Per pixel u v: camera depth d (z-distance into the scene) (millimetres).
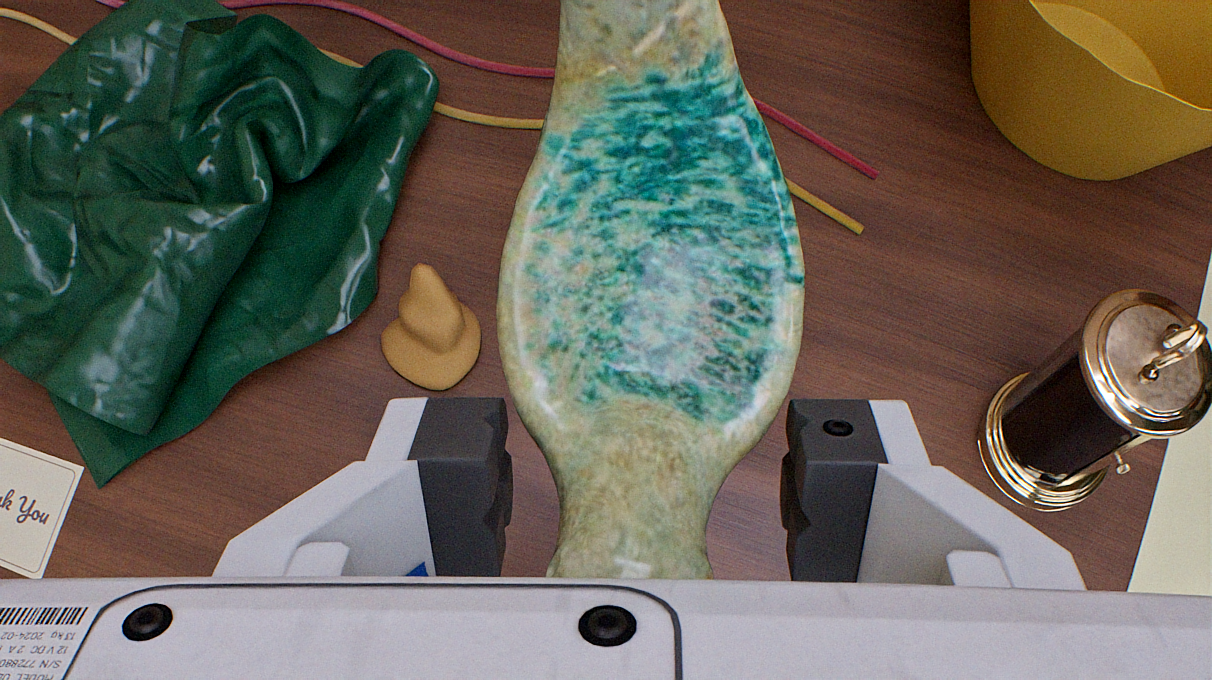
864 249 396
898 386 391
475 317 406
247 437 417
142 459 422
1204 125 292
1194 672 69
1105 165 360
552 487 403
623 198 113
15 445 429
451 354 398
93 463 417
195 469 419
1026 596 77
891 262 395
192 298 379
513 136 415
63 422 422
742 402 119
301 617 81
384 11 427
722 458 118
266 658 78
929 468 105
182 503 418
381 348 414
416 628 79
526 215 113
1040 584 88
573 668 75
